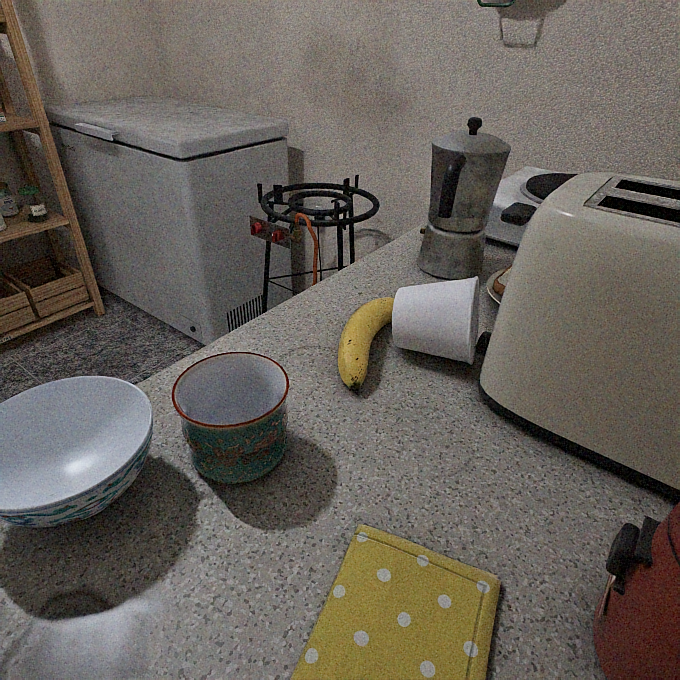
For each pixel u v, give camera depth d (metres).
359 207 1.954
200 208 1.642
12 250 2.093
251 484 0.359
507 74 1.406
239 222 1.811
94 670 0.255
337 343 0.515
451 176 0.527
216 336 1.941
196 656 0.262
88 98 2.112
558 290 0.339
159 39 2.229
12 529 0.322
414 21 1.499
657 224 0.306
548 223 0.334
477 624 0.275
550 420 0.387
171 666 0.258
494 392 0.419
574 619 0.285
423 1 1.457
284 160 1.880
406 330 0.468
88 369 1.878
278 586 0.296
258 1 1.812
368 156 1.820
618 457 0.364
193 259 1.730
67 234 2.257
